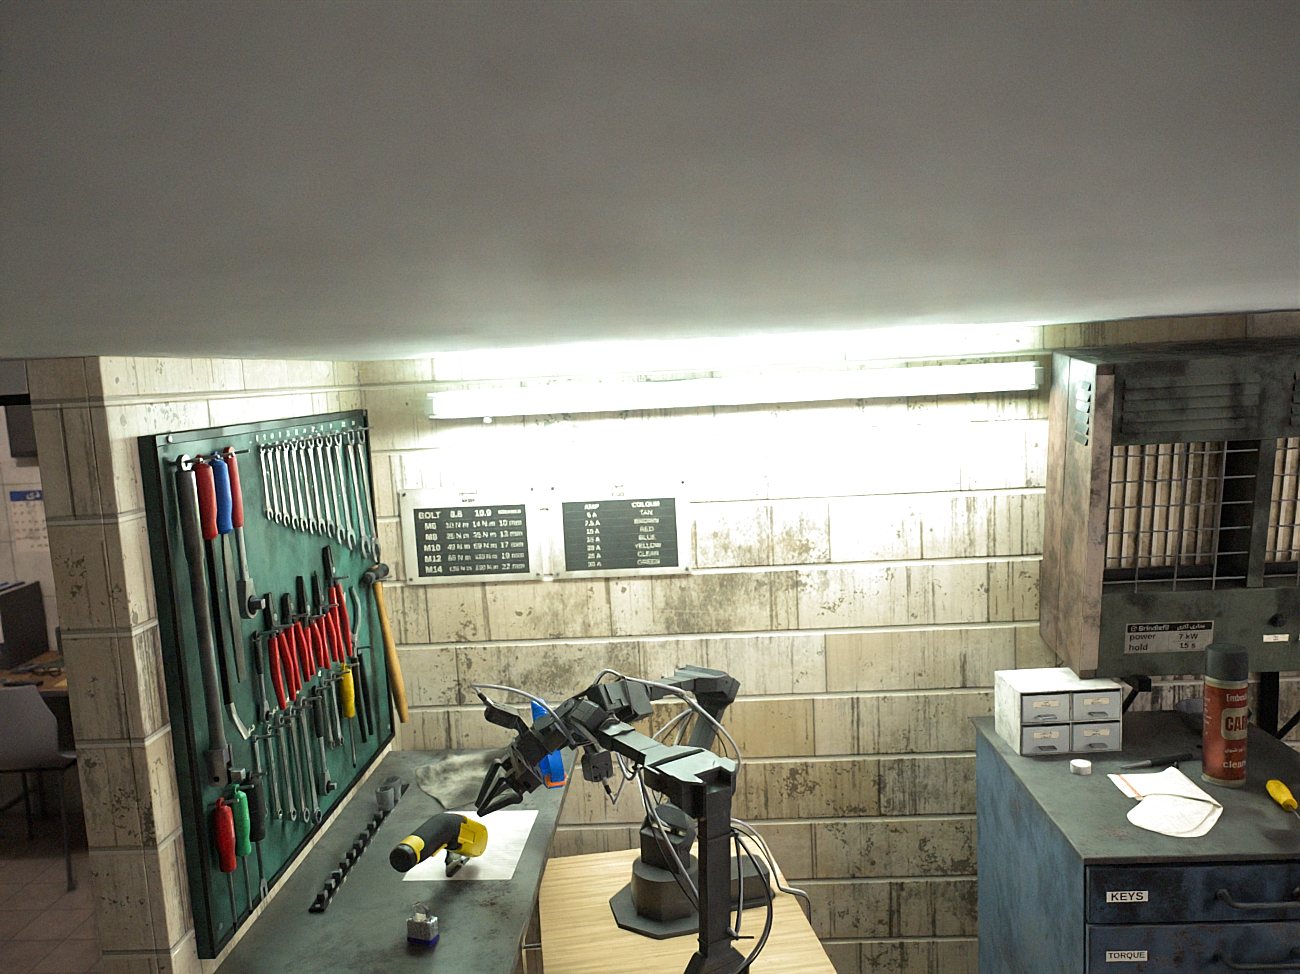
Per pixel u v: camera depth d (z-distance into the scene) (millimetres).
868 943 2224
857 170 269
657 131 213
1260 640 1869
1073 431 1875
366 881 1620
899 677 2144
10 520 4346
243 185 247
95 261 369
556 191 276
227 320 708
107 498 1209
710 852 1325
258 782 1449
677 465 2107
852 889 2210
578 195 284
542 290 593
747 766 2184
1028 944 1800
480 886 1586
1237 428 1773
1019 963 1859
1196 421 1773
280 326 806
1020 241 463
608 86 178
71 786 4493
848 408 2076
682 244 409
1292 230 478
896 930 2217
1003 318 1511
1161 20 158
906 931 2216
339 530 1854
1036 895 1743
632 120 203
